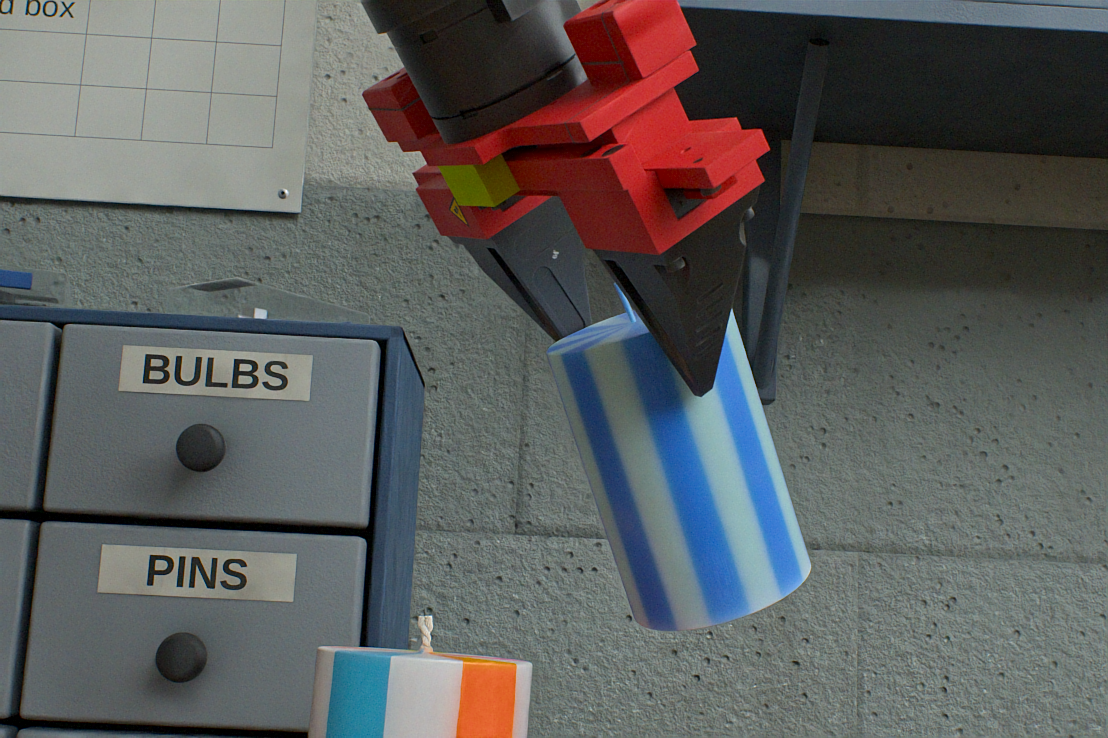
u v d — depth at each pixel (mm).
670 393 429
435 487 852
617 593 844
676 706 833
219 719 612
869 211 894
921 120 844
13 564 620
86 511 626
